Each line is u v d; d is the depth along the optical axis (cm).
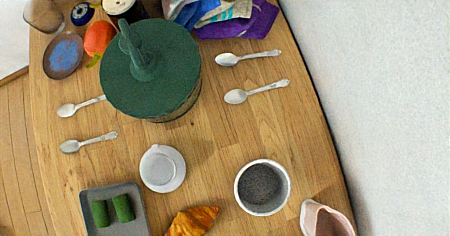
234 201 49.2
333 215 43.3
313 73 52.6
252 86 53.2
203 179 50.0
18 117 138.5
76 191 49.6
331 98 47.7
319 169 50.0
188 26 51.9
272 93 52.9
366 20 29.6
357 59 35.0
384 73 29.6
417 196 27.4
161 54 42.7
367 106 36.0
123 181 50.0
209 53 54.6
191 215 45.7
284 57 54.3
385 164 34.4
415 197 27.9
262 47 54.8
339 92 43.8
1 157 133.7
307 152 50.6
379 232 39.2
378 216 38.9
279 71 53.7
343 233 42.4
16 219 126.3
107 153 51.1
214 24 52.1
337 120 47.7
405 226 30.9
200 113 52.3
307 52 52.1
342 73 40.7
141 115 40.9
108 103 53.0
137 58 32.9
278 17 56.1
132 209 47.4
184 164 49.2
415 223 28.3
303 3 45.8
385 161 34.2
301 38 52.7
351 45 35.3
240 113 52.2
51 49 54.5
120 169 50.5
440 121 21.5
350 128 43.3
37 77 54.6
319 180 49.6
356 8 30.8
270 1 56.9
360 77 35.7
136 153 51.0
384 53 28.3
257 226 48.2
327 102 50.0
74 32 54.5
